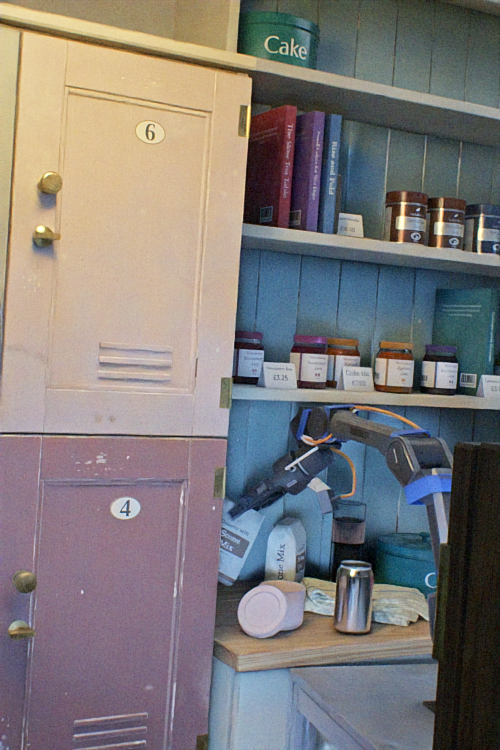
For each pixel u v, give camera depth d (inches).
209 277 65.37
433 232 88.46
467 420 98.19
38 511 61.23
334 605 78.57
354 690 64.96
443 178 95.31
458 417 97.68
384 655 72.88
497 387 89.24
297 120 81.97
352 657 71.64
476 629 17.20
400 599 79.95
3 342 59.74
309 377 81.69
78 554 62.74
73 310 61.74
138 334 63.72
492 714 16.78
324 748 72.08
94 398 62.31
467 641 17.38
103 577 63.56
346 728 59.64
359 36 90.30
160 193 63.87
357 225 85.55
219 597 81.77
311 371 81.69
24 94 59.37
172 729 65.96
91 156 61.72
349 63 89.99
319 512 91.16
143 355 63.95
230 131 65.47
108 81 61.62
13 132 59.26
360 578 73.19
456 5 95.01
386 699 63.71
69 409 61.64
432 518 63.93
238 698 68.78
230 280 66.06
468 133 92.30
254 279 86.91
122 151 62.59
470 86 96.13
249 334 82.28
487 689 16.91
